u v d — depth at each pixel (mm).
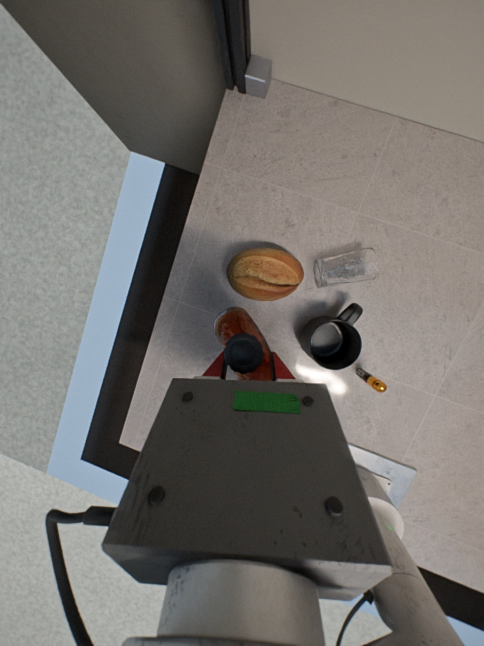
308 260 449
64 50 678
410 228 424
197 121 775
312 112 419
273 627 62
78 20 567
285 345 472
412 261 430
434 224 420
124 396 1371
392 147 412
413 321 442
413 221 422
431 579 1307
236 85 423
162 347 500
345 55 343
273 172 437
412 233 425
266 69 387
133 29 539
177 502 87
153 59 599
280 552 75
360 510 85
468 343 437
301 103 419
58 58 720
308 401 126
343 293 449
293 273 395
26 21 626
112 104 852
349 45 330
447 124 389
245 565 71
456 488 470
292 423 116
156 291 1278
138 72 659
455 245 420
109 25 550
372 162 418
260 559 74
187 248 470
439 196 414
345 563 73
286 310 464
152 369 508
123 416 1387
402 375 455
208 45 512
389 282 438
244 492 90
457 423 455
